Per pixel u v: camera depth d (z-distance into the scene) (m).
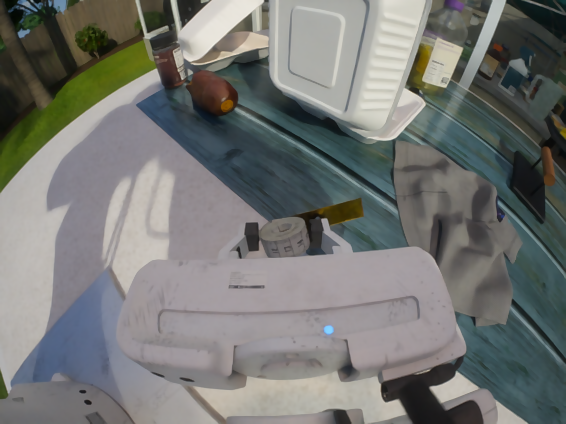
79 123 0.396
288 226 0.181
